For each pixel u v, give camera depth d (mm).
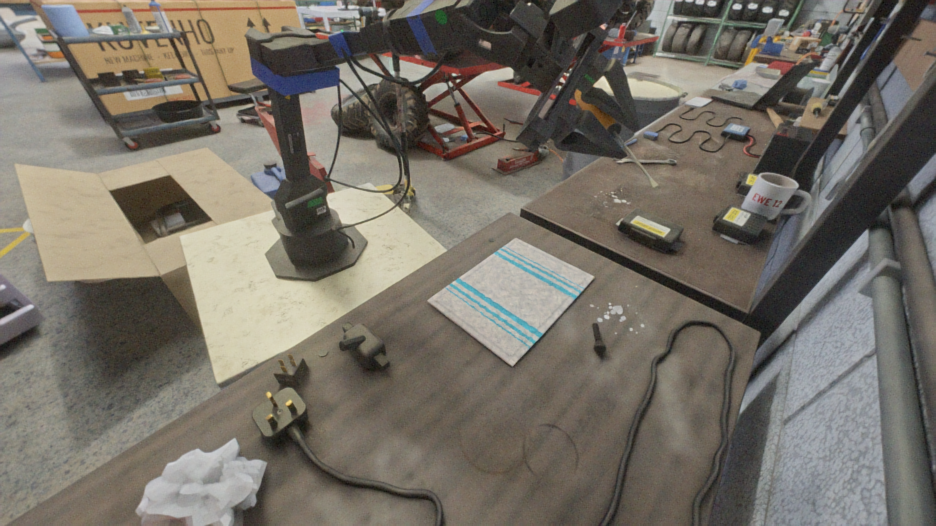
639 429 433
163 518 306
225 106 4089
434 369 484
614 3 260
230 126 3603
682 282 669
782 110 1626
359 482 368
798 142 972
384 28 377
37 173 1736
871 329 383
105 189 1844
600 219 832
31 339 1528
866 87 999
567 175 2505
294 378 444
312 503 357
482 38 328
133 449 388
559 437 420
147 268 1379
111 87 2884
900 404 259
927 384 243
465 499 366
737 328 570
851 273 511
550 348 521
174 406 1330
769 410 522
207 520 310
